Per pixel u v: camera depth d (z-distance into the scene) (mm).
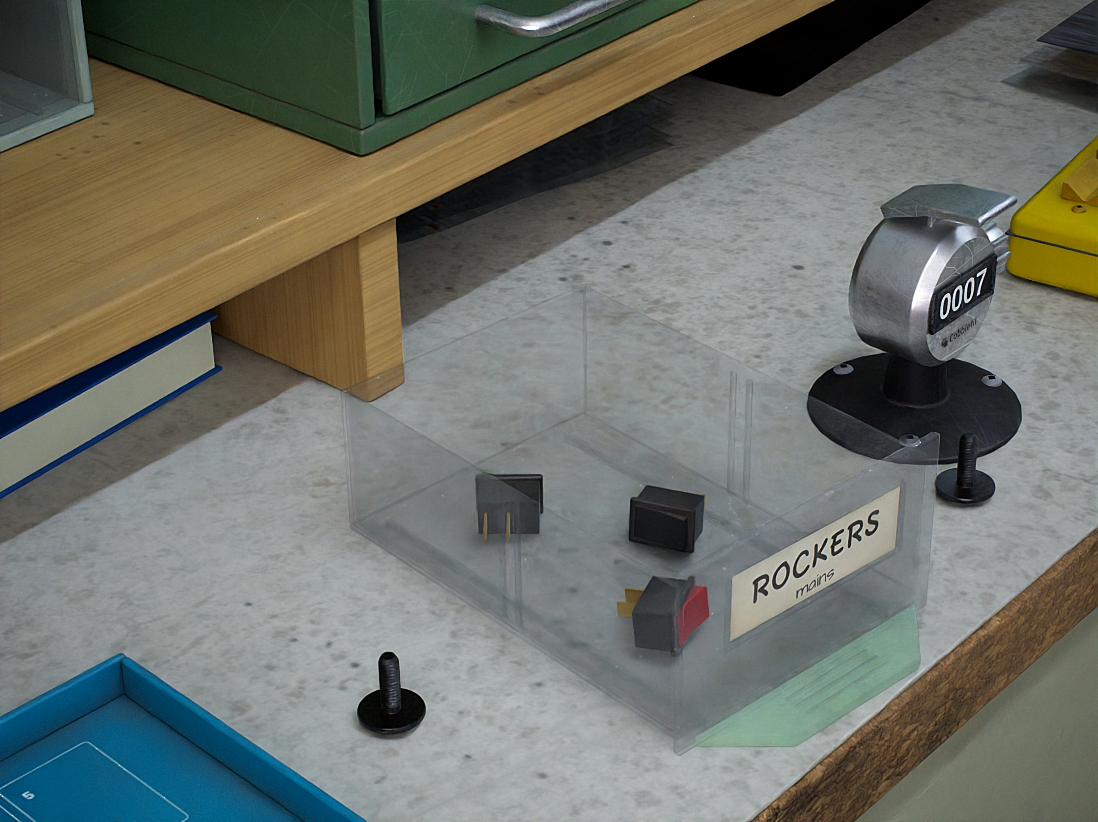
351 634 700
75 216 749
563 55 845
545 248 913
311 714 667
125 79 844
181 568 730
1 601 717
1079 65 1059
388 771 645
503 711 667
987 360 833
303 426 802
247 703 672
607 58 854
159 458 786
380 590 719
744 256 905
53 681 682
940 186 769
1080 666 791
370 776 644
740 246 912
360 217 770
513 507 728
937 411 791
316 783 641
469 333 856
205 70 819
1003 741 761
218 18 802
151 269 717
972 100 1028
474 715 666
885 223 770
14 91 822
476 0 796
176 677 683
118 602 715
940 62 1065
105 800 631
